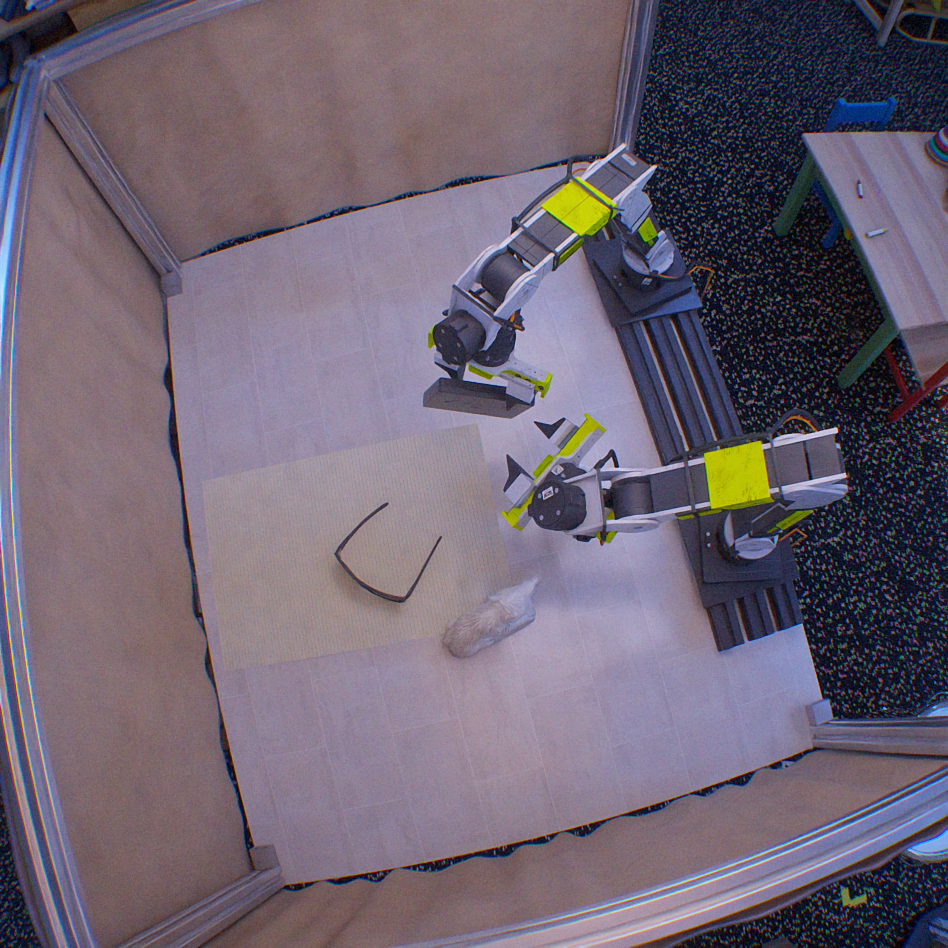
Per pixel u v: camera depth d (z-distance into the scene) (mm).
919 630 2046
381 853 1182
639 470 947
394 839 1189
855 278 2403
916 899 1789
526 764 1218
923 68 2745
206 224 1465
